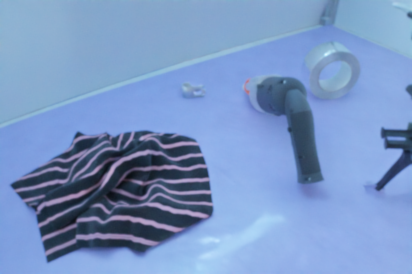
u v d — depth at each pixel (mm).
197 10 776
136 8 679
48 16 576
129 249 418
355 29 1050
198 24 802
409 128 439
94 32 652
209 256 413
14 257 399
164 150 549
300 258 409
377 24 976
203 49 858
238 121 640
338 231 441
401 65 869
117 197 480
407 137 429
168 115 653
